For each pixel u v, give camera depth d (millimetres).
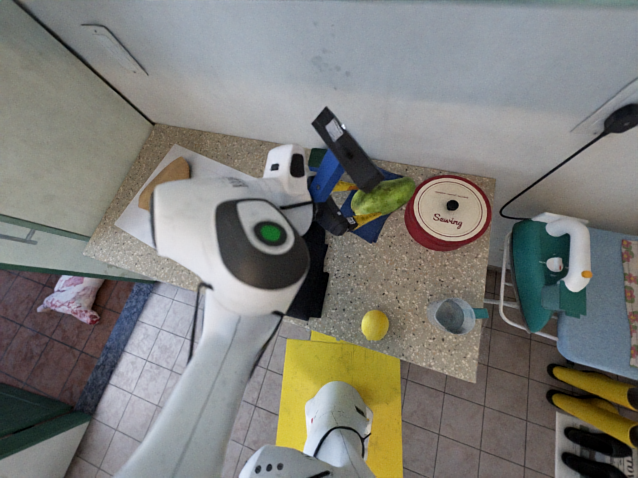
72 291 1507
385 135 584
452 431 1168
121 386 1436
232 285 187
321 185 315
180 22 450
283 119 634
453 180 559
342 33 389
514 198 625
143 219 722
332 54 427
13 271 1794
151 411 1372
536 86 383
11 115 528
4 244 908
